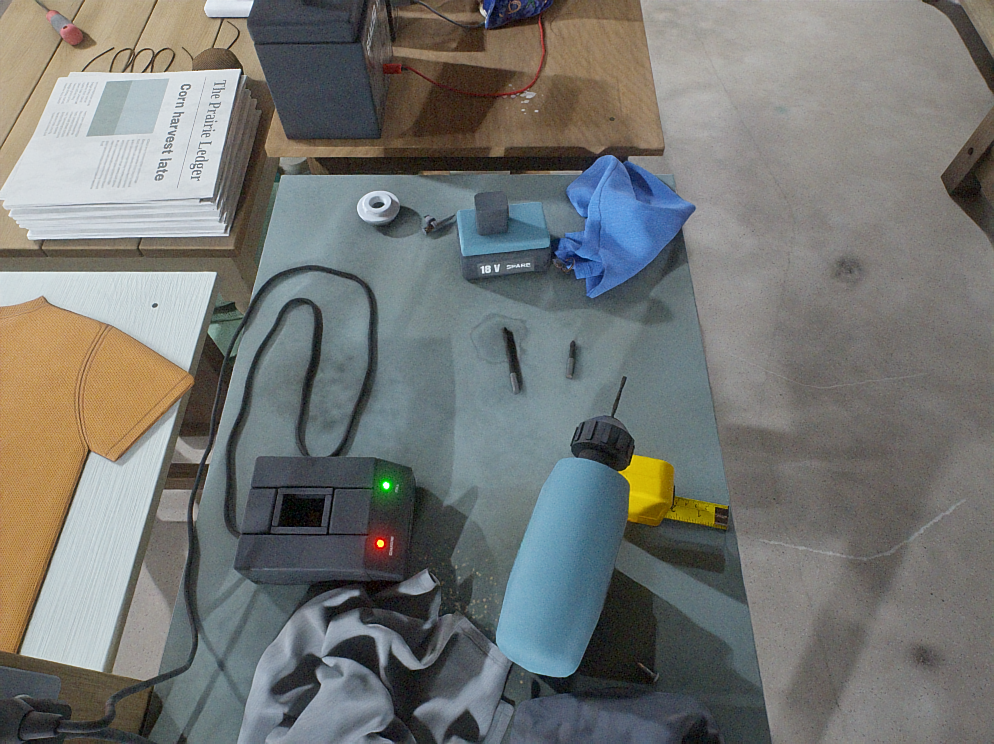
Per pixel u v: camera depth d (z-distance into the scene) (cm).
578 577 40.1
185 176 92.8
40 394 81.3
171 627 62.0
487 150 95.1
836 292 187.2
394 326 79.0
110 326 86.6
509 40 107.2
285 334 78.7
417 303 80.7
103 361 83.7
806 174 211.0
